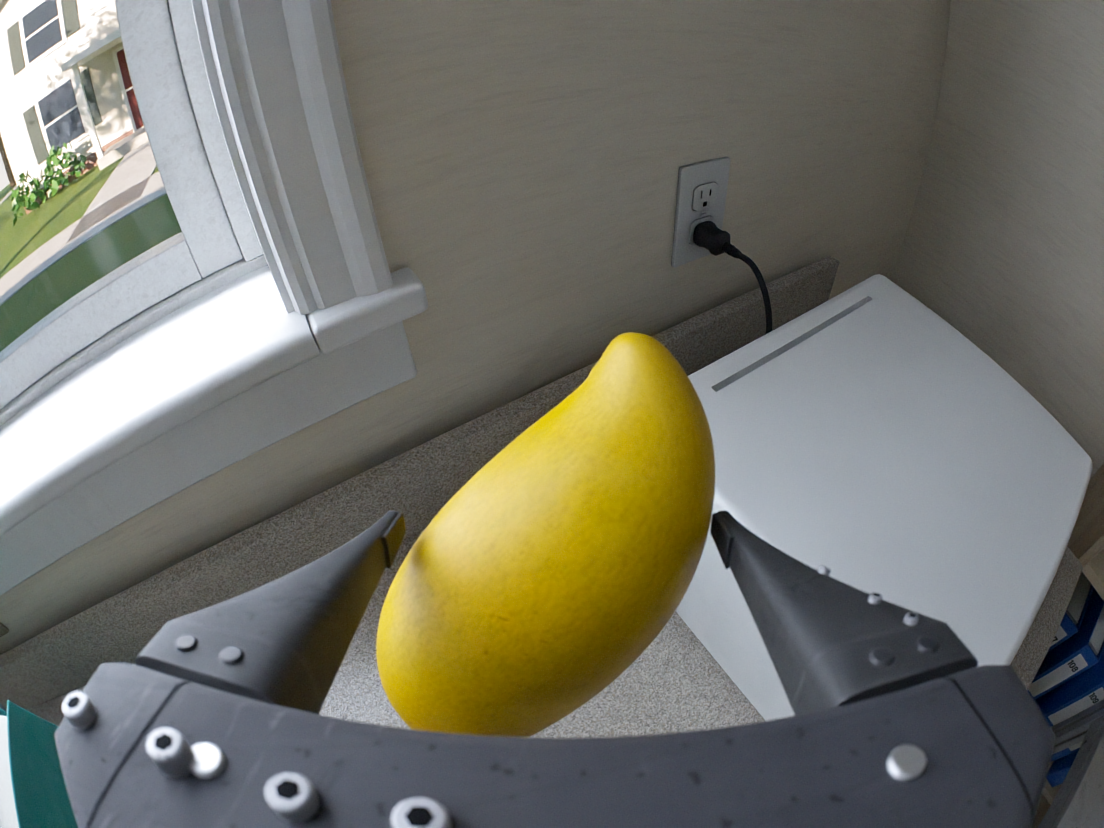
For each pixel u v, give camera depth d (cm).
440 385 47.3
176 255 35.2
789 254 64.4
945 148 65.4
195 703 5.3
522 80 32.5
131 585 39.5
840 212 65.1
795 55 42.2
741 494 31.7
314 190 28.8
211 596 41.7
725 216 53.0
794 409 36.0
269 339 32.9
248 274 39.5
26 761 10.6
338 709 40.0
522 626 11.5
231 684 6.5
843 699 6.4
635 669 42.2
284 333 33.2
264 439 38.2
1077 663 42.2
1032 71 40.5
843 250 72.3
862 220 70.1
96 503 31.1
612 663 12.2
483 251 40.7
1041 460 30.3
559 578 11.5
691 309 60.2
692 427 12.6
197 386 30.6
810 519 30.0
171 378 31.2
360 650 44.1
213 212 35.1
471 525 12.7
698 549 12.6
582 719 39.4
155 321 36.6
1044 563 24.4
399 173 32.8
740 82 41.7
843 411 35.6
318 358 36.7
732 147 46.8
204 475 36.6
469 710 12.0
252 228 37.4
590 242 45.9
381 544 12.4
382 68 27.2
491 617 11.6
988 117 53.9
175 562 41.5
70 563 33.4
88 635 34.4
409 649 12.4
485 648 11.6
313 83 23.9
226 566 40.6
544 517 12.0
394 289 35.5
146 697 5.1
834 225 66.3
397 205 34.3
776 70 42.5
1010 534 26.7
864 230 72.4
